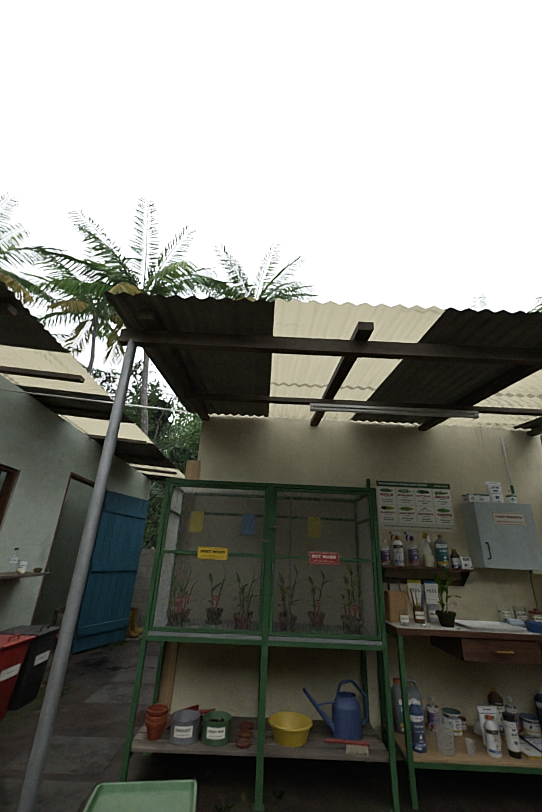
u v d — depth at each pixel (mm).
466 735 2323
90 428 4508
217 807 1870
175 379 2523
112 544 5192
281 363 2172
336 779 2165
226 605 2735
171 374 2431
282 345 1707
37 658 3089
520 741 2250
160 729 2092
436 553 2780
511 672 2616
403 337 1805
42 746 1123
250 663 2597
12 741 2438
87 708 2986
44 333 2457
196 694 2520
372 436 3292
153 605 2224
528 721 2401
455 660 2635
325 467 3169
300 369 2266
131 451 5354
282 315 1673
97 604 4850
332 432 3298
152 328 1702
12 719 2746
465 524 2935
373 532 2422
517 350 1728
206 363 2220
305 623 2702
